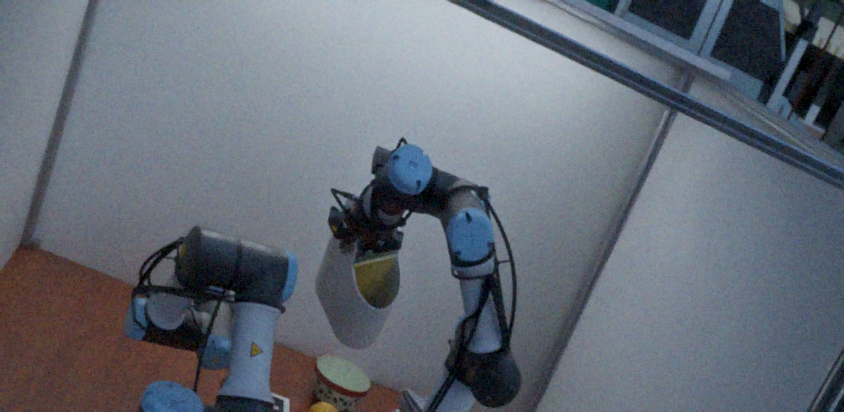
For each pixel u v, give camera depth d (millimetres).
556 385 2396
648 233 2184
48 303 2114
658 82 1275
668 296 2006
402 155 1481
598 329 2271
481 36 2184
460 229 1397
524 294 2387
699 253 1942
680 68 2224
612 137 2269
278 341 2402
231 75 2192
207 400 2056
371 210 1544
